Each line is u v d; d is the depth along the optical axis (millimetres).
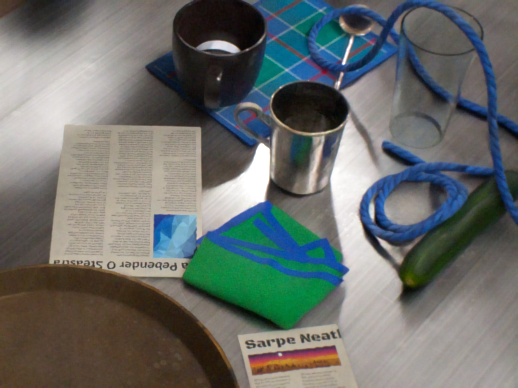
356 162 1199
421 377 1016
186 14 1244
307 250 1101
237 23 1266
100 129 1233
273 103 1136
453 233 1085
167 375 1014
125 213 1149
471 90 1277
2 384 1007
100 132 1230
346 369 1021
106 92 1275
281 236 1113
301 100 1161
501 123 1236
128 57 1316
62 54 1270
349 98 1268
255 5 1376
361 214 1139
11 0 1071
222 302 1073
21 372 1016
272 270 1072
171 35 1343
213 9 1259
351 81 1284
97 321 1054
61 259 1107
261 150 1212
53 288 1078
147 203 1158
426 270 1059
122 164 1197
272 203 1160
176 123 1240
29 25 1197
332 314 1063
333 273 1071
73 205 1156
